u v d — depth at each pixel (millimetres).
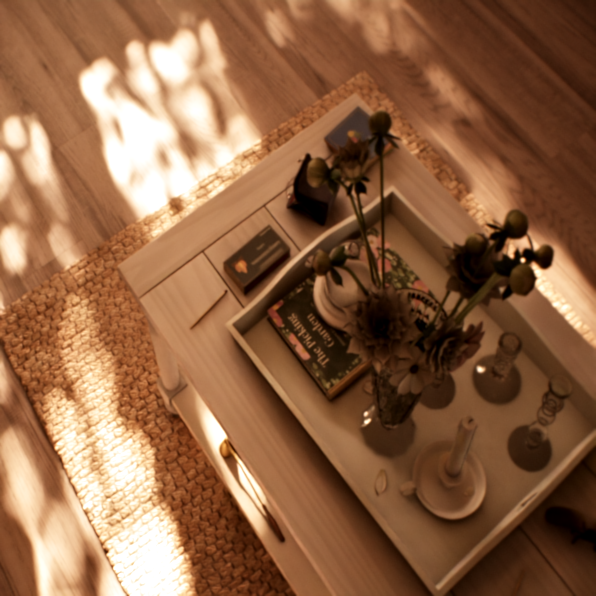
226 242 1635
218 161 2368
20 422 2095
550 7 2484
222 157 2373
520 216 1032
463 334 985
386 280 1532
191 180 2350
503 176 2258
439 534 1358
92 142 2439
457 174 2274
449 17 2506
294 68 2481
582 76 2370
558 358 1423
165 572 1893
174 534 1929
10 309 2220
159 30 2595
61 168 2411
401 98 2398
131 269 1631
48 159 2429
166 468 1996
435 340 981
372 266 1153
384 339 1054
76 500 1998
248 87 2468
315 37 2523
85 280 2232
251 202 1668
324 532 1386
